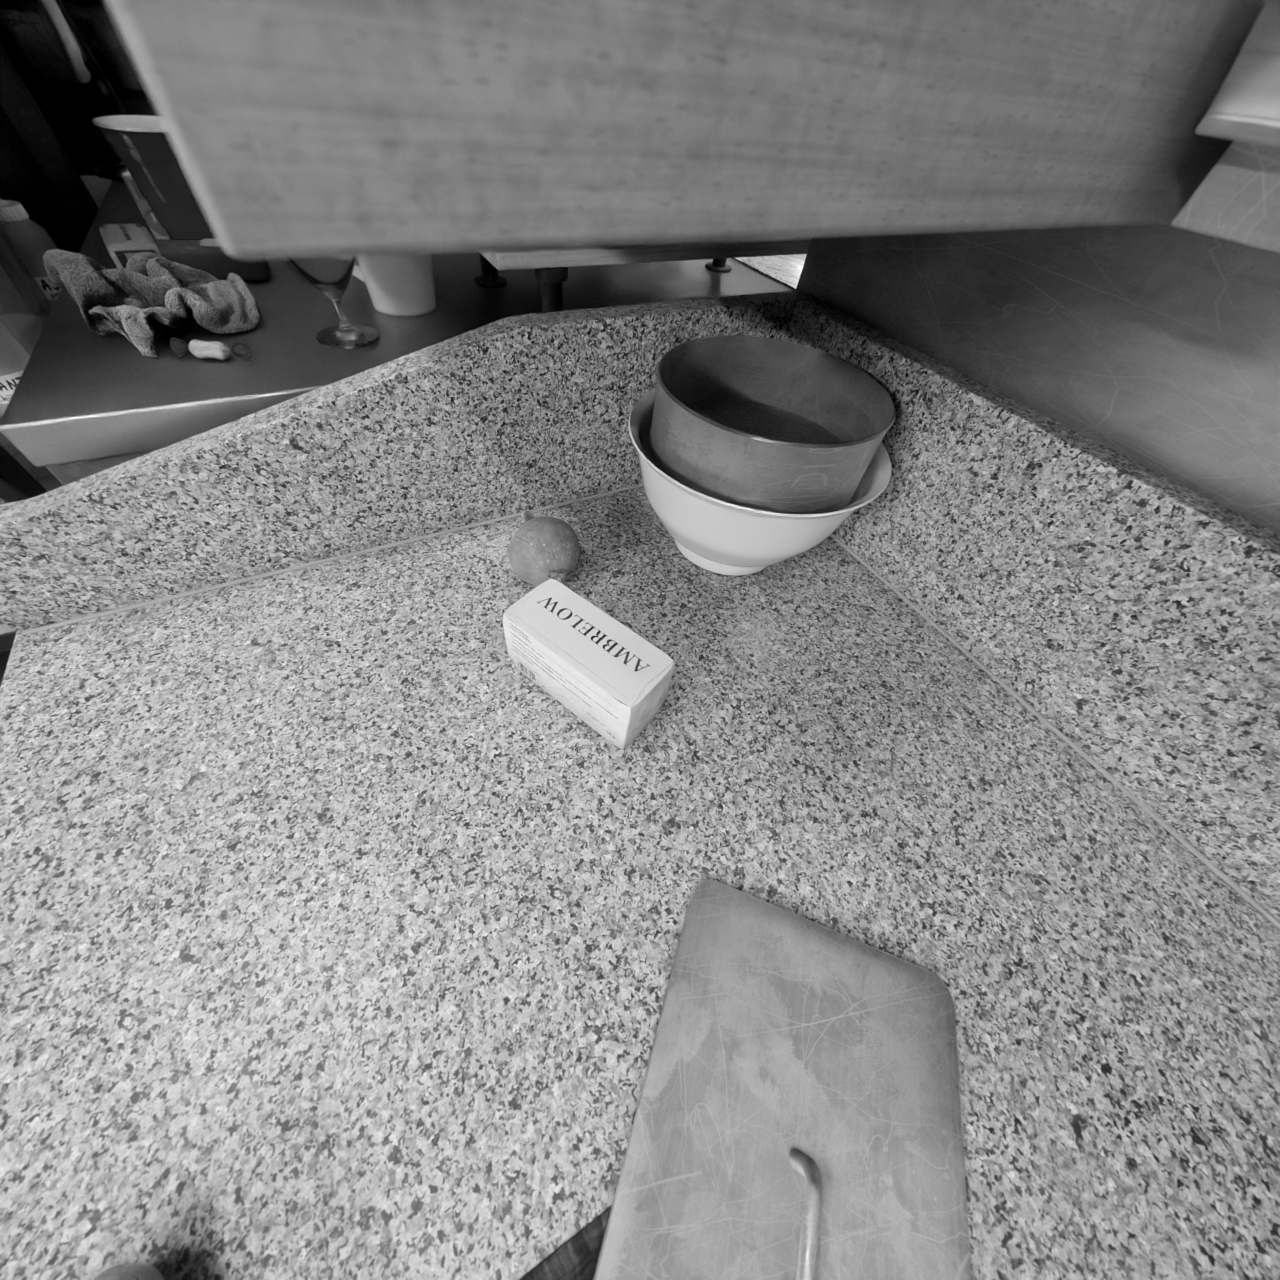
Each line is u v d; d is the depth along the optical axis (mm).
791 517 392
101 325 441
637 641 377
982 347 430
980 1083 282
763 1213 239
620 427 552
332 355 471
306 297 557
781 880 343
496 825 351
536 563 455
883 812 380
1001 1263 239
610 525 577
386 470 463
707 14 88
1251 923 350
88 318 438
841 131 114
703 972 300
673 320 487
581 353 468
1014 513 415
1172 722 367
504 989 291
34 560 384
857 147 118
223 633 436
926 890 346
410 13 73
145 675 404
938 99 119
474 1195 239
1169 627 351
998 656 467
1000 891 350
